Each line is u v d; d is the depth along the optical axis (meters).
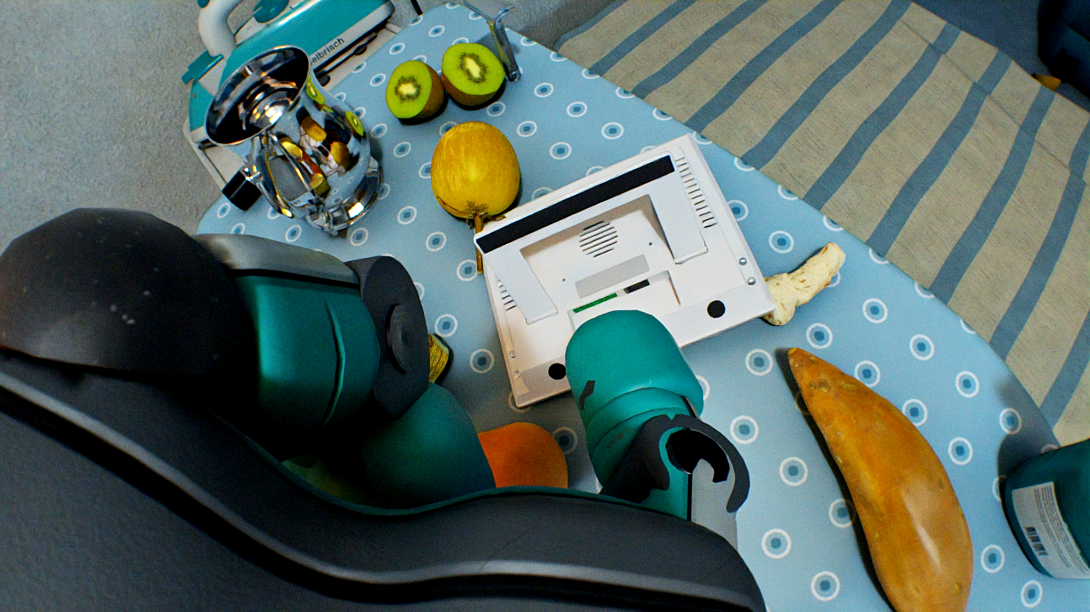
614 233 0.361
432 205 0.445
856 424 0.281
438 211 0.442
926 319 0.333
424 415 0.073
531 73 0.481
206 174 0.723
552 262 0.370
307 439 0.054
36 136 0.495
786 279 0.337
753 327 0.357
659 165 0.295
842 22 0.863
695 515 0.085
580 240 0.369
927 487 0.250
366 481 0.062
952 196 0.706
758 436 0.331
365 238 0.447
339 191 0.408
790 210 0.382
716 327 0.334
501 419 0.368
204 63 0.506
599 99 0.453
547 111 0.459
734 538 0.087
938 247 0.684
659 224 0.359
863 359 0.334
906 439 0.268
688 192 0.352
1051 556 0.234
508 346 0.374
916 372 0.323
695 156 0.372
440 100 0.461
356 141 0.404
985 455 0.293
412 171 0.464
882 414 0.279
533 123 0.457
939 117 0.757
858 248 0.362
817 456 0.318
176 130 0.647
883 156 0.750
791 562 0.299
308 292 0.053
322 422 0.056
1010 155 0.709
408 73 0.458
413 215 0.446
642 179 0.300
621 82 0.894
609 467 0.104
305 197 0.395
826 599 0.286
